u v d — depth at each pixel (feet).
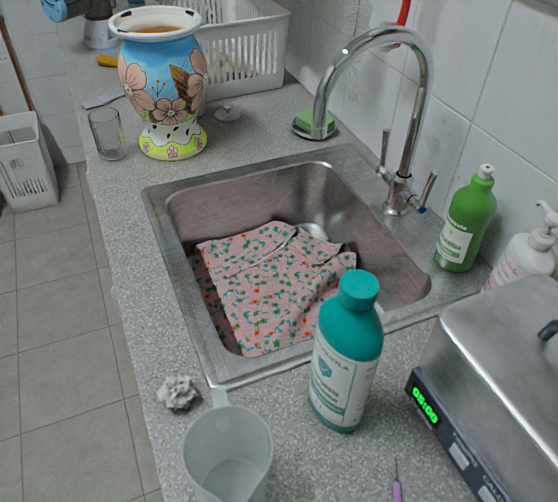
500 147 2.422
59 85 7.726
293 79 4.487
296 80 4.472
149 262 2.684
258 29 3.868
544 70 2.077
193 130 3.459
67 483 4.604
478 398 1.601
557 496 1.366
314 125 2.354
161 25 3.213
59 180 8.289
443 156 2.847
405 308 2.453
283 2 4.336
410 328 2.369
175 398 1.968
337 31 3.598
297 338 2.901
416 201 2.787
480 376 1.571
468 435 1.713
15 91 7.521
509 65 2.241
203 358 2.211
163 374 2.161
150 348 2.263
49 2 4.404
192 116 3.337
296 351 2.252
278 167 3.387
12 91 7.503
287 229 3.556
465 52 2.474
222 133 3.738
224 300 3.143
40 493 4.532
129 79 3.020
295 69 4.469
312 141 3.666
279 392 2.103
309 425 1.992
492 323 1.683
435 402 1.822
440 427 1.831
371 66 3.302
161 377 2.149
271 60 4.113
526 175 2.315
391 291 3.009
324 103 2.264
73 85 4.343
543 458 1.383
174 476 1.833
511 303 1.755
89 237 7.217
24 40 7.108
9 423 5.041
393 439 1.952
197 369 2.183
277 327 2.894
